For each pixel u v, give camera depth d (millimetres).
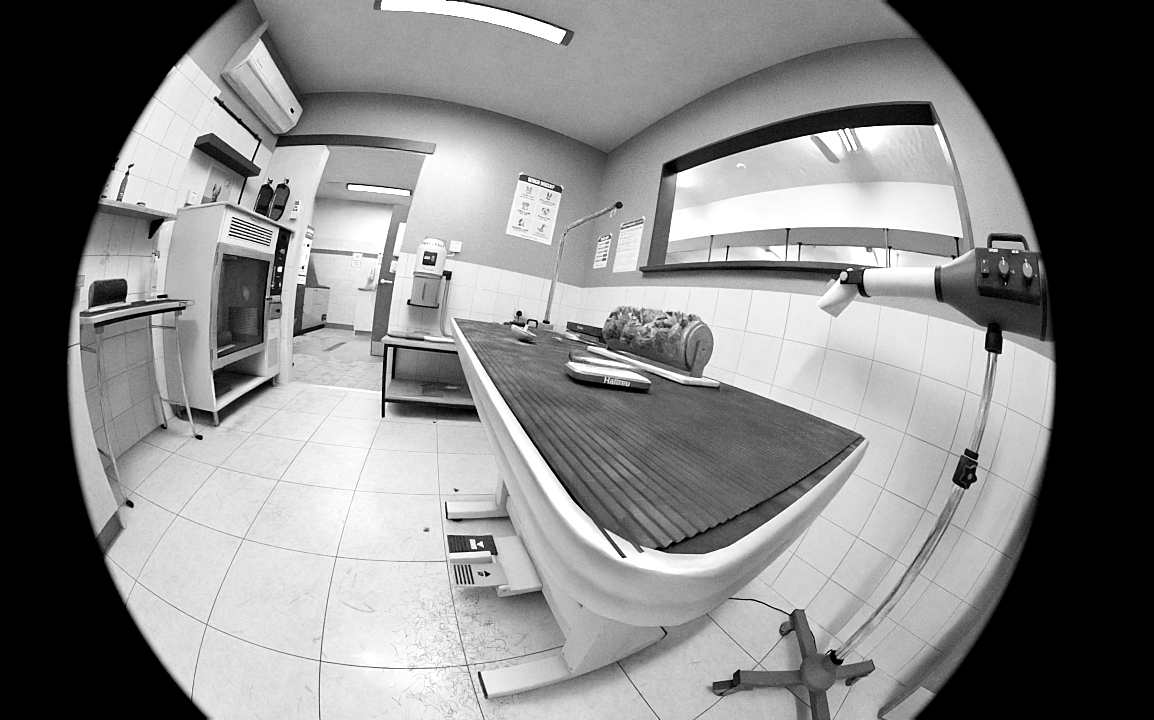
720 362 1261
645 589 70
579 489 109
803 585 668
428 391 2028
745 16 444
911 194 1044
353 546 724
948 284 210
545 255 2435
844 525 608
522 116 1923
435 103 1634
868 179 1478
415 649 463
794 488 131
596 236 2468
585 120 1886
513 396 213
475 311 2321
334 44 639
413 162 2860
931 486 334
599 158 2362
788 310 943
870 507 535
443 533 948
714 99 1150
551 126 2048
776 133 890
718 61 864
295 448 1085
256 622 265
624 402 260
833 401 749
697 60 921
